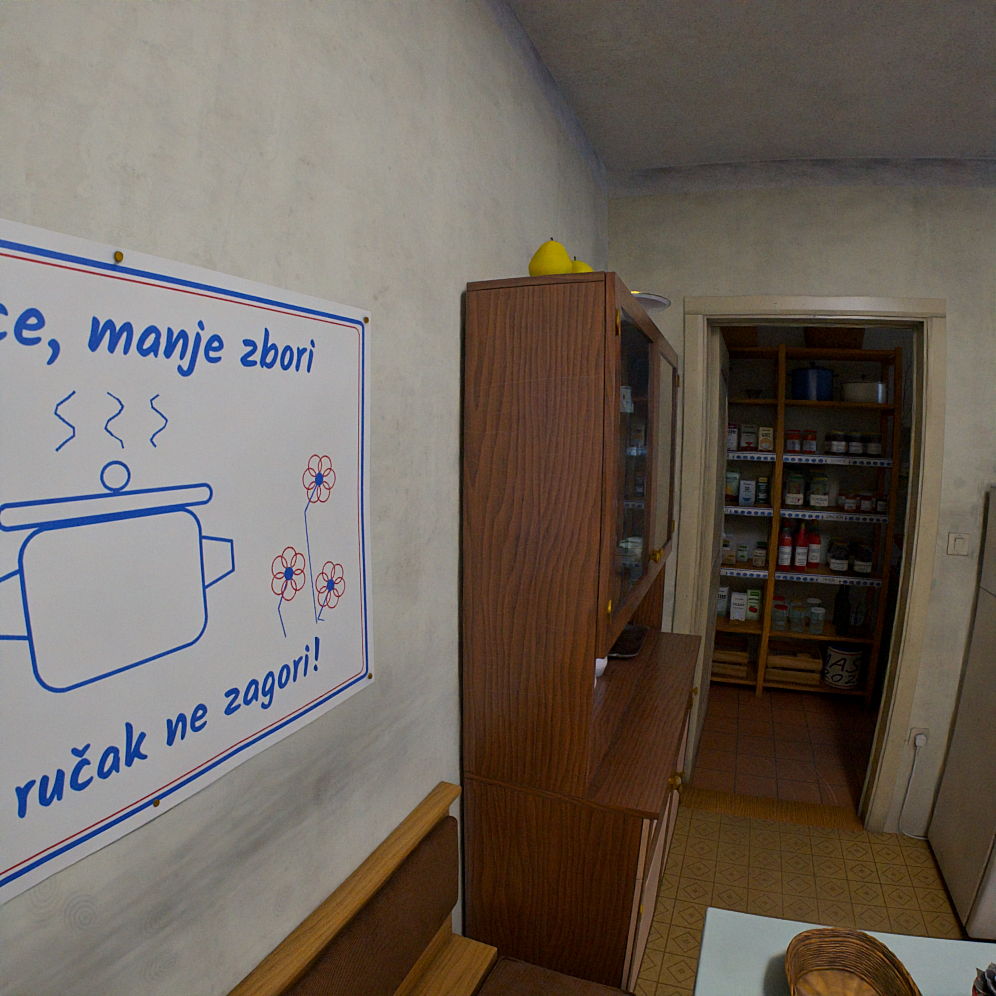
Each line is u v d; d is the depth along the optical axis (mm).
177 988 511
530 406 1052
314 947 670
